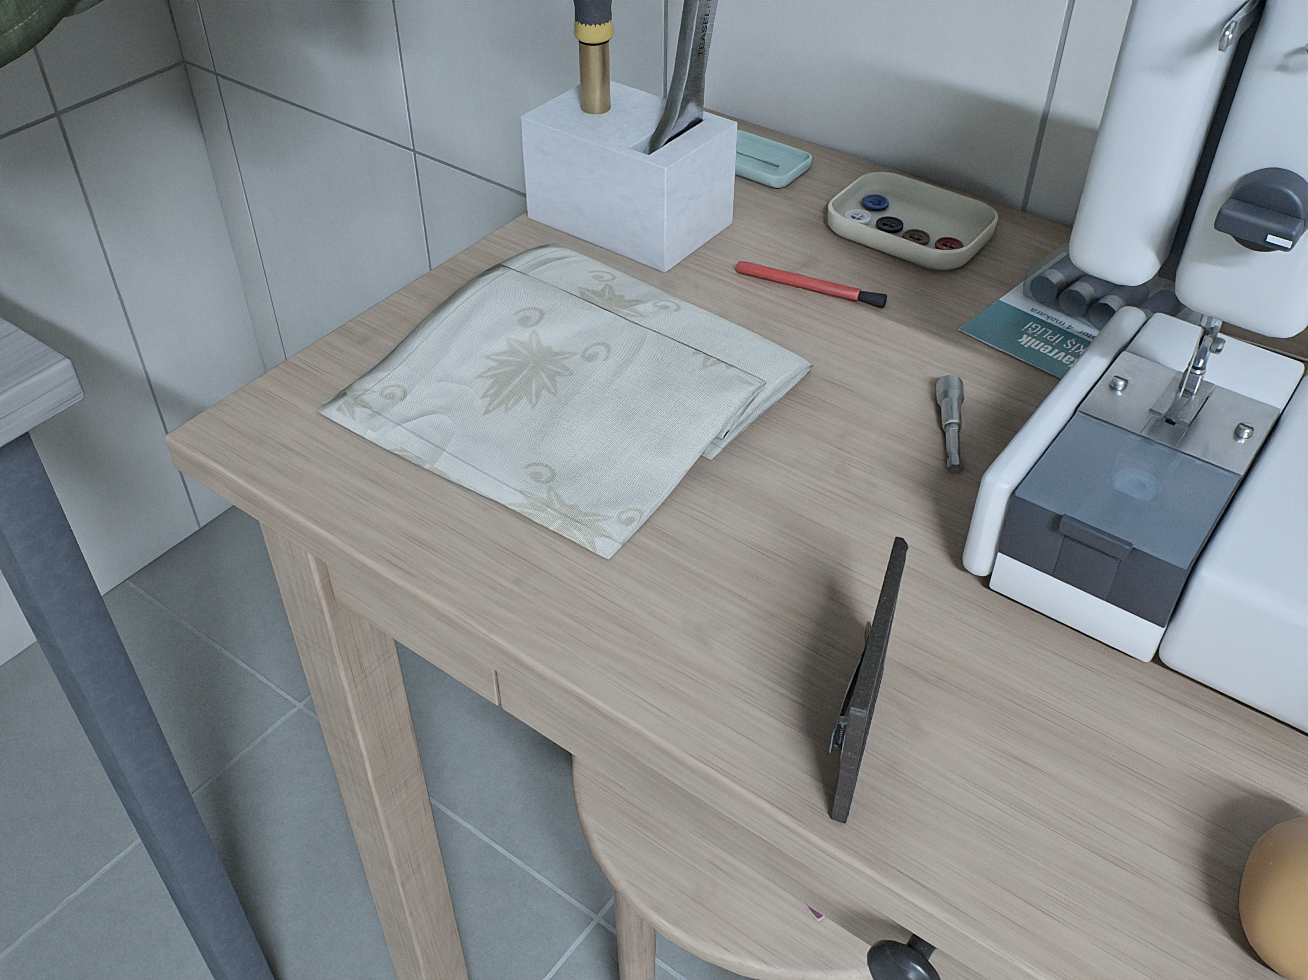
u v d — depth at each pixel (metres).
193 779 1.372
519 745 1.407
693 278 0.761
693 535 0.594
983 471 0.628
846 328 0.722
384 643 0.775
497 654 0.550
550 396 0.658
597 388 0.656
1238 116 0.416
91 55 1.265
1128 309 0.618
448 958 1.046
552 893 1.270
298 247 1.424
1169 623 0.515
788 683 0.527
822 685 0.526
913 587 0.569
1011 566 0.543
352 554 0.586
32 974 1.204
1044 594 0.541
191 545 1.645
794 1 0.851
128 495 1.543
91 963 1.212
